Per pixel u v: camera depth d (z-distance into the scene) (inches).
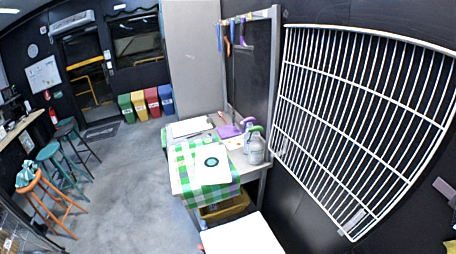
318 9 15.00
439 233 5.43
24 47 56.16
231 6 35.13
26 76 66.50
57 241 34.78
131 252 40.30
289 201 31.86
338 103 16.81
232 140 42.69
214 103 56.50
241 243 32.36
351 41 12.89
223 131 45.67
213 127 48.41
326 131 19.56
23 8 37.05
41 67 71.53
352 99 14.87
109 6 78.49
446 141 6.19
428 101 7.38
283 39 22.63
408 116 9.37
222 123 50.46
